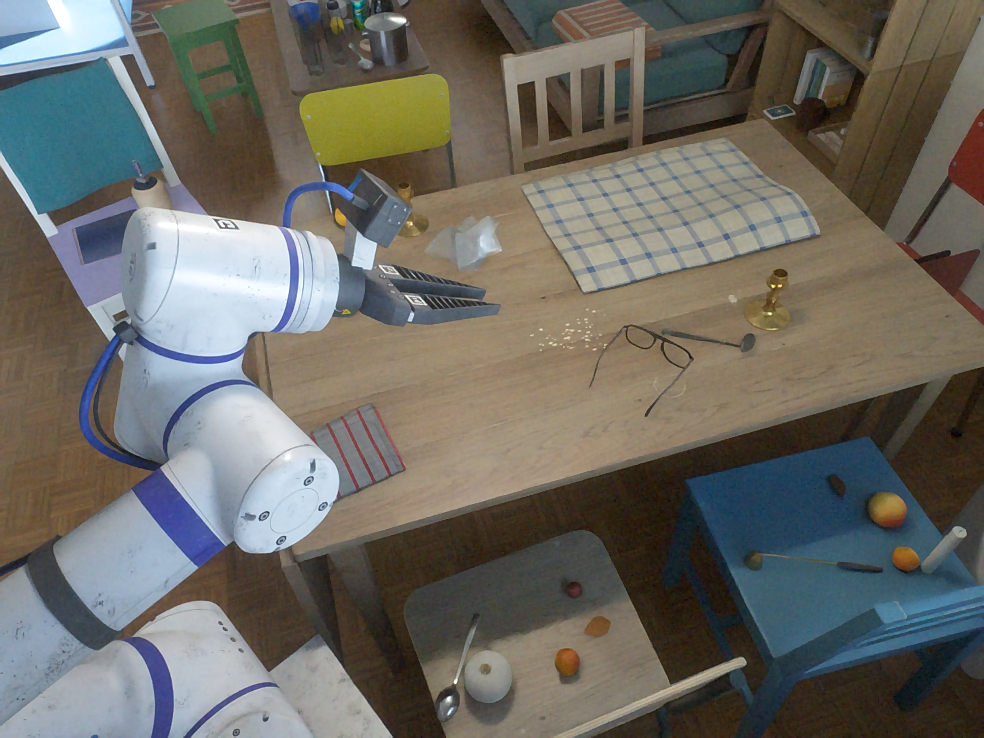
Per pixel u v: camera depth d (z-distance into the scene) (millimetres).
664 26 2948
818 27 2185
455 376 1368
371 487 1221
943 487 1998
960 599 964
